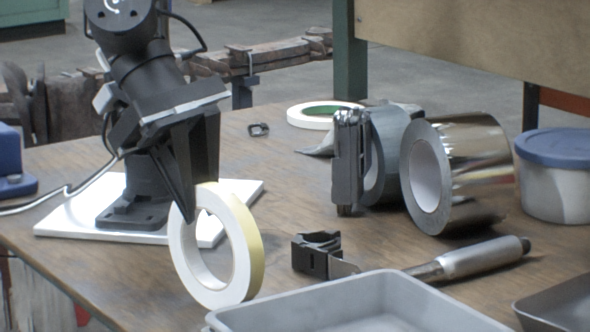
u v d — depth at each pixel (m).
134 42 1.125
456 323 1.073
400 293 1.142
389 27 1.838
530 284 1.229
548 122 4.869
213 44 6.455
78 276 1.275
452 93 5.347
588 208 1.381
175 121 1.129
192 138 1.178
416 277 1.208
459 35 1.710
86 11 1.096
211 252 1.332
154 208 1.409
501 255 1.256
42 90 2.913
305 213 1.449
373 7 1.861
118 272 1.284
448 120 1.342
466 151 1.313
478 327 1.048
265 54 4.043
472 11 1.679
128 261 1.313
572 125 4.820
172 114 1.140
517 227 1.387
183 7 7.558
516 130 4.766
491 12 1.647
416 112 1.591
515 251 1.265
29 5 6.642
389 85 5.507
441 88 5.437
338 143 1.405
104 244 1.364
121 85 1.175
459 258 1.233
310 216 1.438
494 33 1.650
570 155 1.379
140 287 1.245
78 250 1.347
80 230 1.375
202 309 1.190
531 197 1.409
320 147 1.654
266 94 5.395
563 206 1.384
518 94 5.310
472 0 1.675
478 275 1.256
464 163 1.308
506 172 1.324
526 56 1.607
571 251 1.312
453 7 1.710
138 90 1.157
